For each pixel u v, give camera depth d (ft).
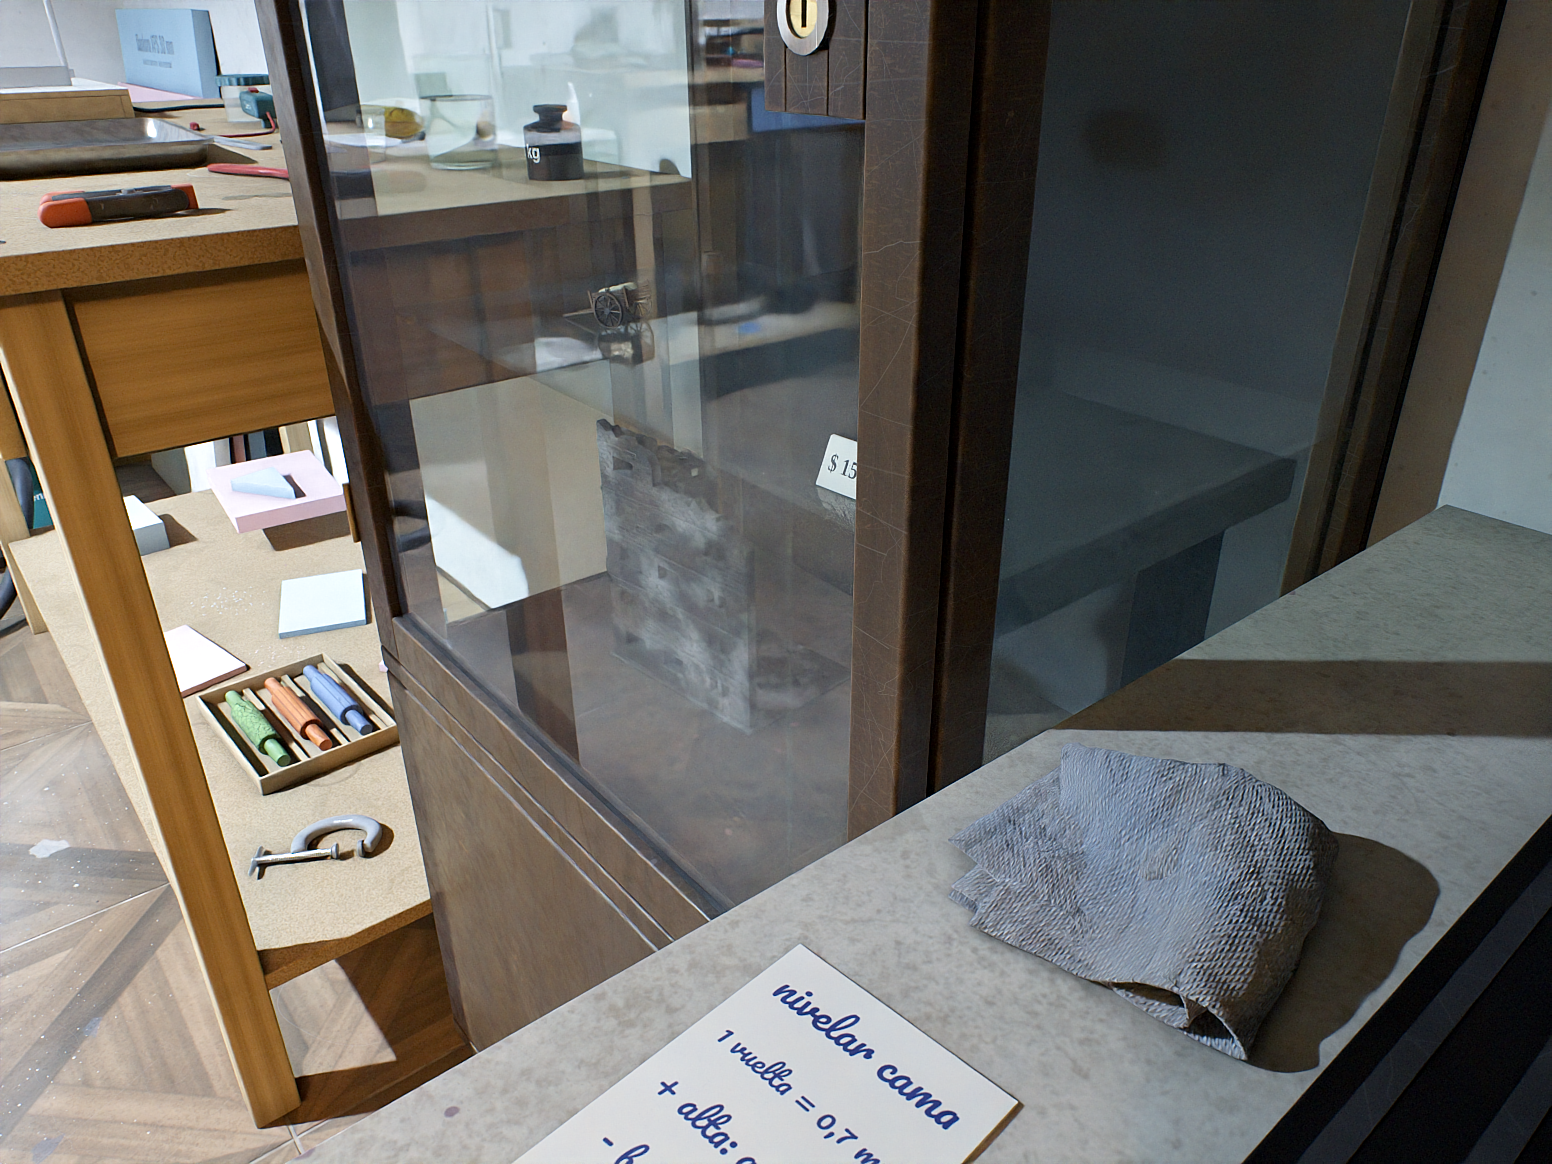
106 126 4.315
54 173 3.499
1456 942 0.846
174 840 3.173
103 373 2.694
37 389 2.585
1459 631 1.593
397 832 4.134
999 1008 0.999
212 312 2.798
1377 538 2.123
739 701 2.734
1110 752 1.220
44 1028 4.085
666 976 1.034
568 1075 0.939
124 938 4.476
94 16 8.014
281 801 4.299
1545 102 1.724
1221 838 1.081
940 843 1.195
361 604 5.644
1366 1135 0.701
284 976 3.570
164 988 4.247
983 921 1.079
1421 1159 0.688
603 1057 0.954
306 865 3.978
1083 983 1.024
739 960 1.050
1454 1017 0.782
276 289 2.873
